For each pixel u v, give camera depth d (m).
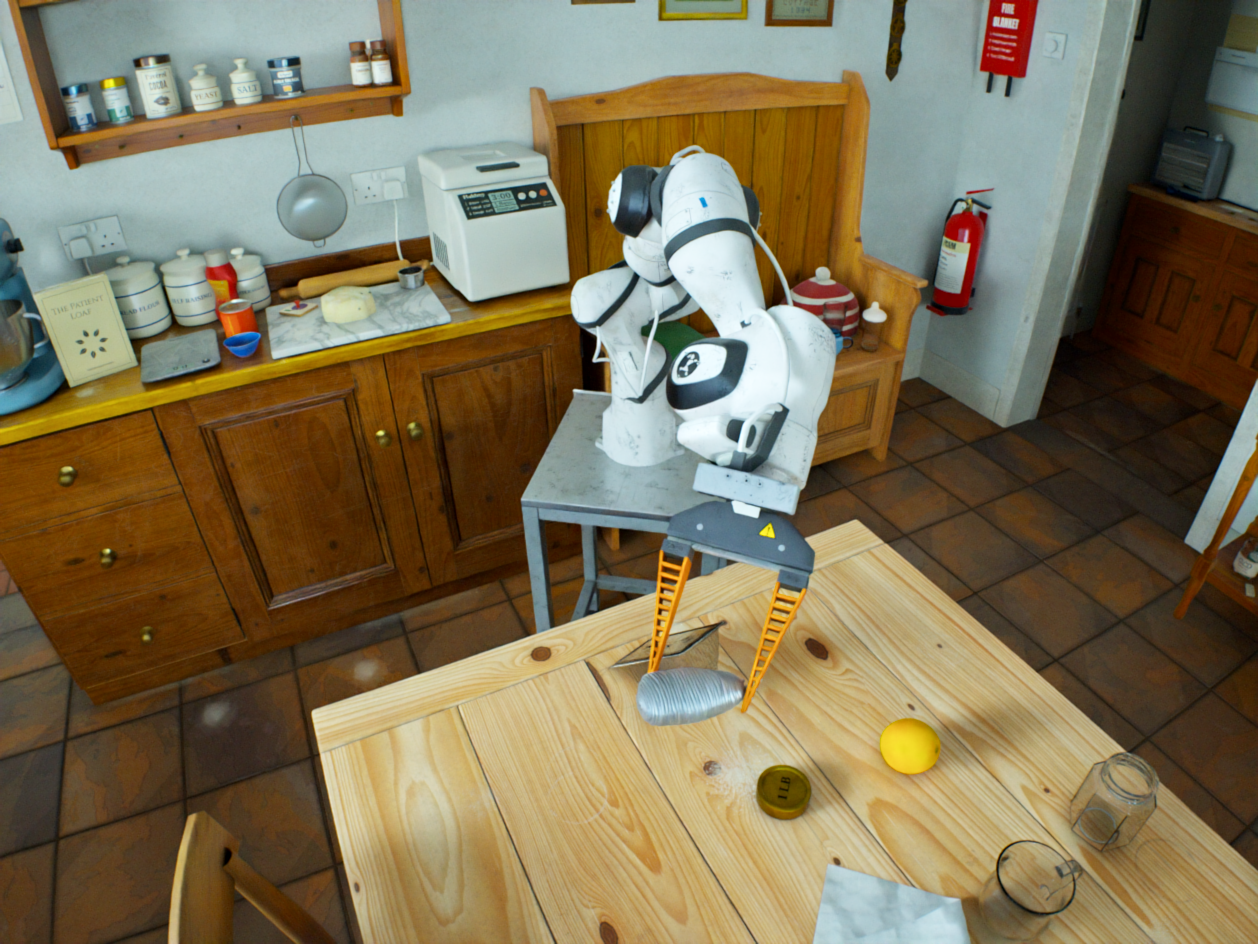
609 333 1.374
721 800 0.859
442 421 1.902
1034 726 0.926
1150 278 3.360
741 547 0.704
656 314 1.374
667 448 1.546
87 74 1.530
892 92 2.533
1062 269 2.652
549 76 2.017
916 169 2.759
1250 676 1.892
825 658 1.035
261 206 1.862
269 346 1.668
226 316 1.640
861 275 2.615
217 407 1.614
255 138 1.773
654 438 1.520
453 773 0.892
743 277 0.910
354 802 0.857
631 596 2.233
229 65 1.662
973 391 3.090
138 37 1.541
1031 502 2.578
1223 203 3.093
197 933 0.612
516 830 0.831
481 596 2.239
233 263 1.781
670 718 0.645
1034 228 2.614
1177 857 0.762
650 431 1.509
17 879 1.464
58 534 1.580
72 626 1.700
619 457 1.544
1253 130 2.938
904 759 0.847
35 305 1.592
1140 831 0.794
